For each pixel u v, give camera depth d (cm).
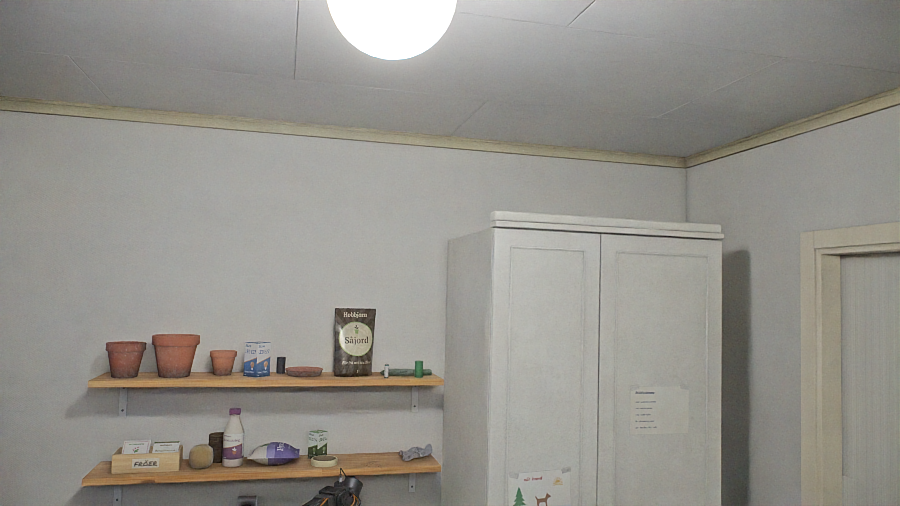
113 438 224.1
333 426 242.4
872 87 185.8
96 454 222.5
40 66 188.5
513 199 264.6
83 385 222.7
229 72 189.0
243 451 223.1
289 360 239.8
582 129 241.6
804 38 152.9
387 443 247.0
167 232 231.8
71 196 224.8
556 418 201.1
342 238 246.8
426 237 254.9
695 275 215.7
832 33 149.6
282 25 154.1
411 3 93.7
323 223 245.4
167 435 228.3
